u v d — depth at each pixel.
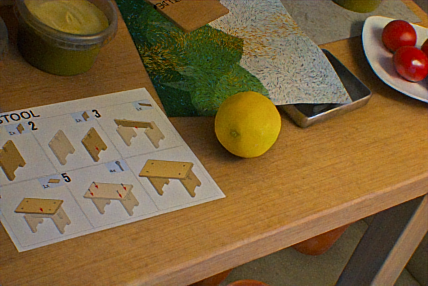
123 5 1.155
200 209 0.970
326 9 1.284
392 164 1.111
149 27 1.141
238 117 0.997
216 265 0.954
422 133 1.168
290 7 1.261
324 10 1.281
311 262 2.248
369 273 1.369
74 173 0.950
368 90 1.166
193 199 0.976
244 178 1.020
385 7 1.332
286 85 1.119
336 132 1.119
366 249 1.364
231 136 1.004
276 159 1.056
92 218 0.919
